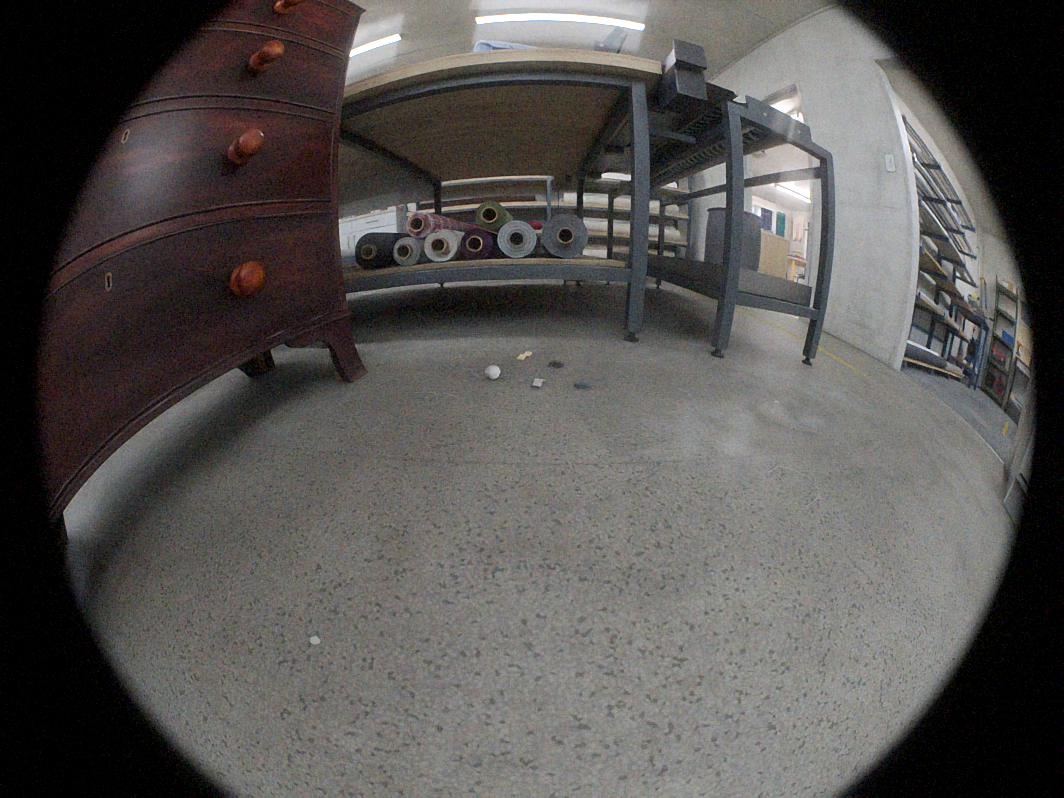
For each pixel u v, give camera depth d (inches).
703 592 8.95
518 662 7.27
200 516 9.81
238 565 8.29
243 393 24.37
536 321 44.54
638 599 9.11
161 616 3.60
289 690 4.61
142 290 5.84
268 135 10.29
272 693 4.17
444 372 27.52
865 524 9.28
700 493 13.67
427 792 2.90
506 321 44.73
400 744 4.25
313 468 15.06
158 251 6.19
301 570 9.18
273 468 14.61
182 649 3.18
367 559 10.36
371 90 19.93
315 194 17.10
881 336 38.01
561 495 14.12
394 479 14.83
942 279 24.99
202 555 7.82
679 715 5.05
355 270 49.05
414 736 4.62
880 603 5.17
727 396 23.10
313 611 7.73
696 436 18.12
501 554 11.16
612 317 47.84
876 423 17.82
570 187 77.19
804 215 203.66
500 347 33.68
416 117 30.66
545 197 131.48
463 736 4.89
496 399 22.76
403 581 9.70
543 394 23.39
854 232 39.27
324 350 35.86
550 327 41.38
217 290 11.45
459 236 34.84
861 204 33.43
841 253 46.07
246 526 10.36
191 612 5.00
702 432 18.49
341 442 17.53
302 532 10.95
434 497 13.86
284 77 8.05
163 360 8.31
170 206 5.77
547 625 8.48
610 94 25.84
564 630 8.29
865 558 7.59
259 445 16.53
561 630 8.30
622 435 18.48
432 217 32.24
